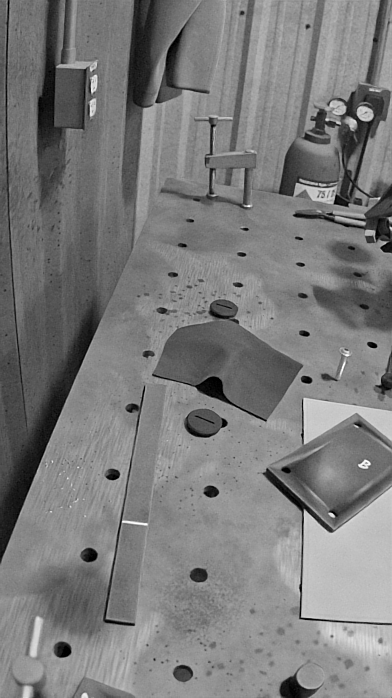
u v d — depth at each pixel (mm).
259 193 1218
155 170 2030
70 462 600
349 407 701
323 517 557
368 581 505
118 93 1283
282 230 1083
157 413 662
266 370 742
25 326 998
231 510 570
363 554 530
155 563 513
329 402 705
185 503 573
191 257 964
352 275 974
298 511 575
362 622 470
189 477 600
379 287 952
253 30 1731
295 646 452
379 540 544
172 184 1211
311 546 536
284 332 820
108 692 401
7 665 412
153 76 1269
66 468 593
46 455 604
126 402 680
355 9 1645
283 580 508
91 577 494
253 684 421
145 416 656
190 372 729
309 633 463
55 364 1193
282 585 503
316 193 1701
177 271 924
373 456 628
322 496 578
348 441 644
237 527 554
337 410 695
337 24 1691
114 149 1371
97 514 551
